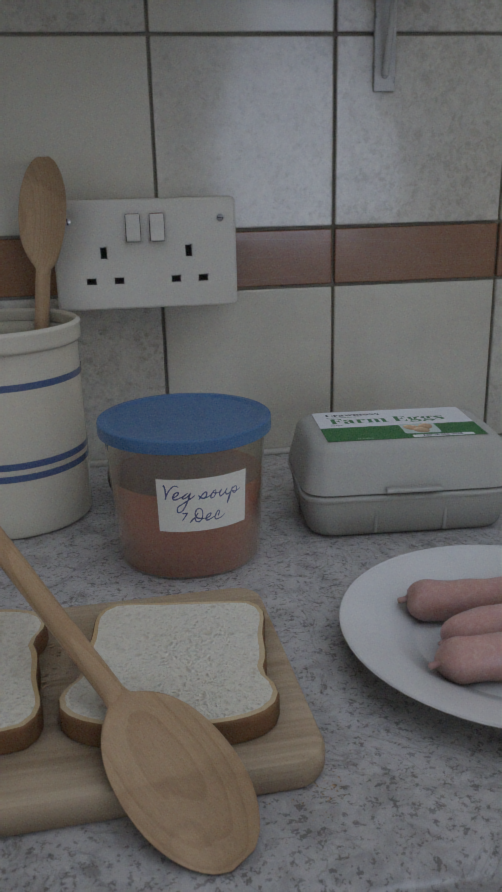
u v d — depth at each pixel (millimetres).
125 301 672
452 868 315
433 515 592
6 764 349
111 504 663
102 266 661
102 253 681
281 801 347
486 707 378
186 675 386
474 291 754
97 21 640
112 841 328
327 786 355
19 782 338
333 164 705
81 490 630
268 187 698
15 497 590
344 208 713
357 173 705
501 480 586
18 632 426
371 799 347
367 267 732
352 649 420
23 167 665
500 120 709
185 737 345
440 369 773
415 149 706
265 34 666
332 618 487
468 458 580
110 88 657
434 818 336
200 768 338
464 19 680
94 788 334
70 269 658
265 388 753
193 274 673
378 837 327
